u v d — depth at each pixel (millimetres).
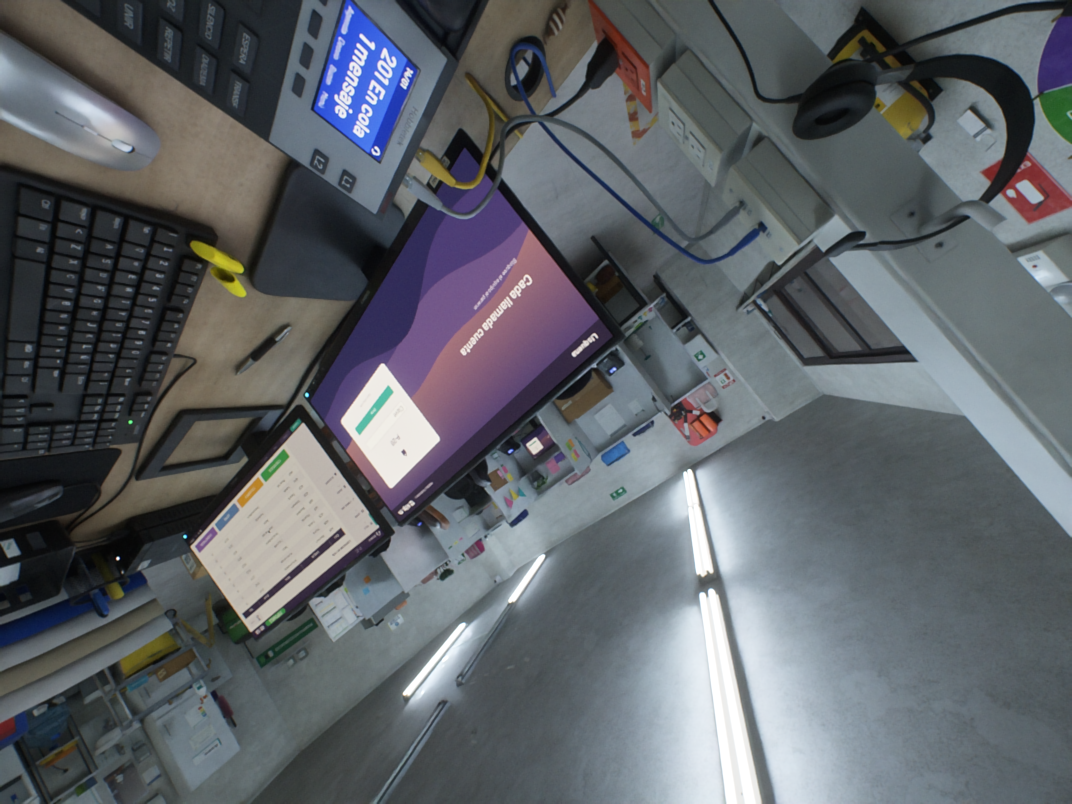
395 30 236
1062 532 1199
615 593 2959
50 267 318
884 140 313
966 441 1871
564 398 2495
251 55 232
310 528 633
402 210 514
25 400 397
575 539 5460
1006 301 301
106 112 260
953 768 890
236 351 543
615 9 378
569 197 1947
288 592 677
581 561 4307
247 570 699
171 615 3692
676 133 414
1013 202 1126
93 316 367
